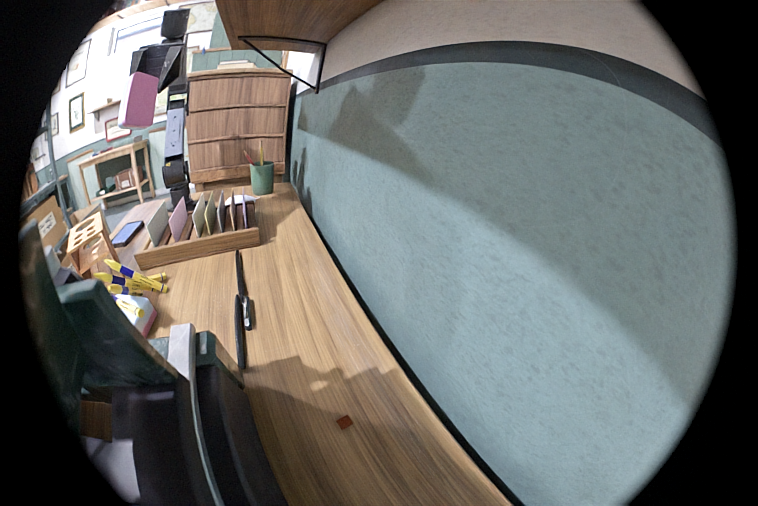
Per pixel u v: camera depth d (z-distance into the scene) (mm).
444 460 133
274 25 234
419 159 198
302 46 373
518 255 128
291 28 259
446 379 206
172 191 375
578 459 57
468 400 177
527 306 124
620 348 60
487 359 157
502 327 143
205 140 576
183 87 320
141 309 146
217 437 67
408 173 216
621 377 54
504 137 119
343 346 241
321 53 377
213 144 609
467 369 178
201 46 1169
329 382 198
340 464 123
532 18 60
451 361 198
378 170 264
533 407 111
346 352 235
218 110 545
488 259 151
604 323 73
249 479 56
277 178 853
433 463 130
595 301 79
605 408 57
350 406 178
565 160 87
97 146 839
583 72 54
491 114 122
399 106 205
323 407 172
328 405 175
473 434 168
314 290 311
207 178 662
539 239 112
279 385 180
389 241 269
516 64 89
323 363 216
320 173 480
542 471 82
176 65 158
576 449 63
